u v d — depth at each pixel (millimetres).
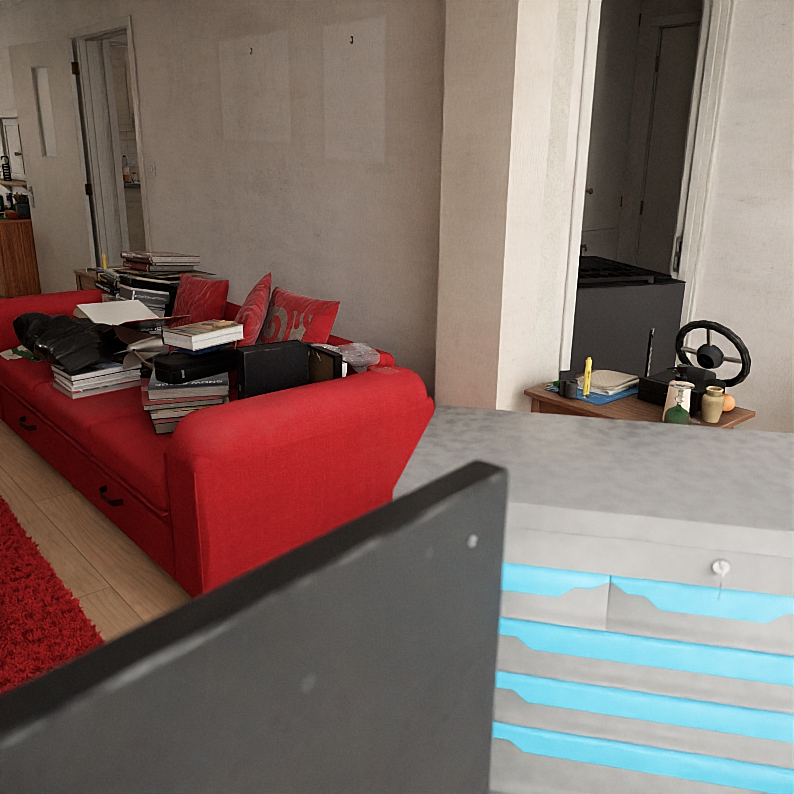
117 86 8360
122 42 5333
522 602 755
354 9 3025
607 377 2644
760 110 2954
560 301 2711
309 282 3632
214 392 2739
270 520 2398
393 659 370
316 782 344
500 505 416
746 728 738
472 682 436
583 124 2532
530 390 2595
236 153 3895
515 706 794
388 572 351
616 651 741
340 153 3268
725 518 693
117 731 254
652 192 4470
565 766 804
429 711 406
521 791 819
